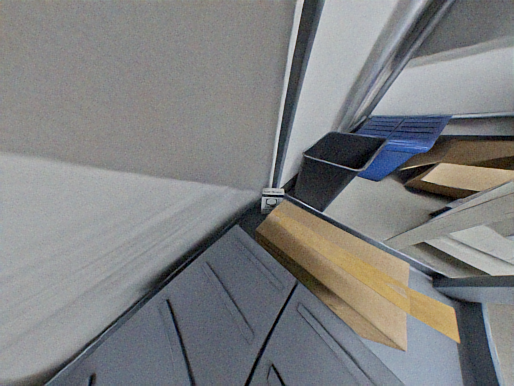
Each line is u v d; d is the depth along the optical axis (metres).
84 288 0.250
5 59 0.128
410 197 0.742
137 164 0.200
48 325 0.250
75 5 0.134
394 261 0.301
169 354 0.166
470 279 0.319
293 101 0.316
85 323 0.292
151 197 0.238
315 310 0.180
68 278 0.226
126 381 0.161
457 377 0.284
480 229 0.394
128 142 0.182
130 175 0.201
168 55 0.173
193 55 0.188
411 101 0.927
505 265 0.357
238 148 0.329
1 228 0.165
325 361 0.156
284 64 0.306
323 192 0.584
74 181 0.172
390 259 0.303
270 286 0.198
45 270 0.204
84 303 0.266
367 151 0.623
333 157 0.722
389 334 0.235
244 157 0.364
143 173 0.211
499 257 0.358
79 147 0.161
